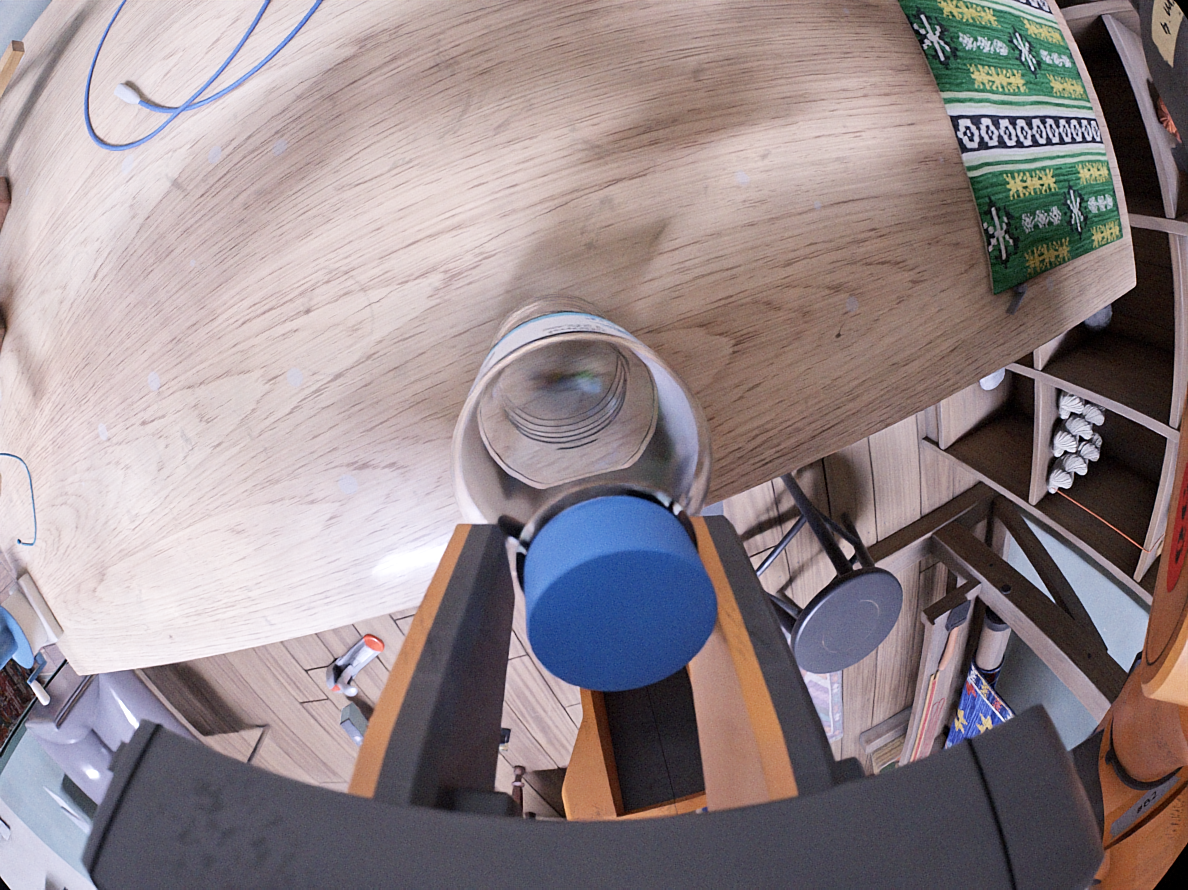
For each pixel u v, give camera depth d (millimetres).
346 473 267
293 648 1280
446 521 280
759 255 244
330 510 274
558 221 233
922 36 192
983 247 245
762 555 1260
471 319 246
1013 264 242
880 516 1257
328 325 240
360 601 296
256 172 207
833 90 213
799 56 206
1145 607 540
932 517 1251
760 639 57
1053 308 262
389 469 268
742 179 230
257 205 214
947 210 237
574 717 1418
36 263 191
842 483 1210
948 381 274
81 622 300
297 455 261
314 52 187
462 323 246
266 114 196
